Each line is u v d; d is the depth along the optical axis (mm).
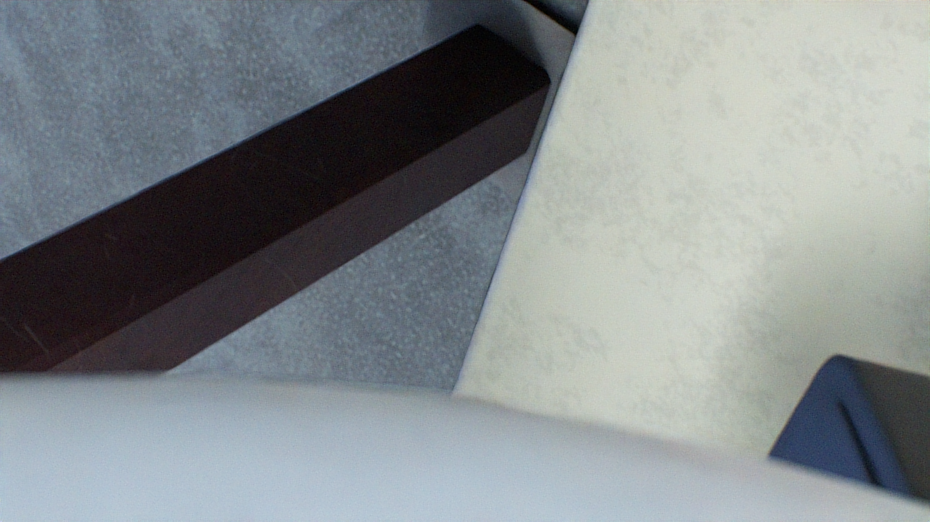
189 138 1829
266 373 1938
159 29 1776
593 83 412
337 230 1251
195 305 1143
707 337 425
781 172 386
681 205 411
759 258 402
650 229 421
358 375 1816
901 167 364
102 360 1088
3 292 1070
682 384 439
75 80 1929
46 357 1041
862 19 354
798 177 383
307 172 1233
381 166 1261
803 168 381
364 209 1267
